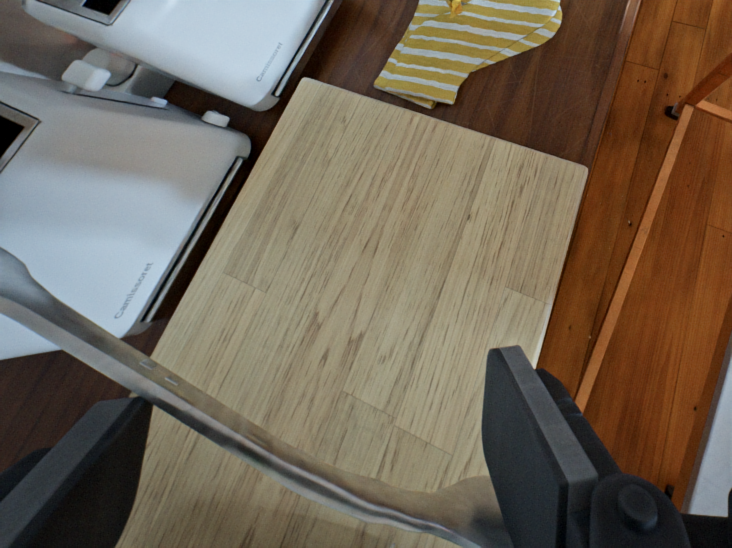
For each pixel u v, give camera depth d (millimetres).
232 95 367
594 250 1200
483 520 70
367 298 308
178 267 346
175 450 286
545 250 306
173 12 299
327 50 448
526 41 421
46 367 360
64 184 263
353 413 282
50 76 409
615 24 418
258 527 265
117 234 300
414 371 287
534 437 63
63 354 362
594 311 1143
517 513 66
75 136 263
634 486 53
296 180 350
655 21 1452
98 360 65
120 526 63
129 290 318
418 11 448
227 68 348
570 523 54
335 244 326
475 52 420
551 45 418
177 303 367
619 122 1333
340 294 312
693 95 1060
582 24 423
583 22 424
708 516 56
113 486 59
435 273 309
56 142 256
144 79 425
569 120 386
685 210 1211
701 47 1396
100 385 349
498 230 315
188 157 335
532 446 64
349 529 259
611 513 51
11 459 336
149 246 324
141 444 66
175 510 274
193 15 312
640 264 1172
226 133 373
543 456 60
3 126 265
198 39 320
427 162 342
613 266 1179
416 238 320
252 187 352
